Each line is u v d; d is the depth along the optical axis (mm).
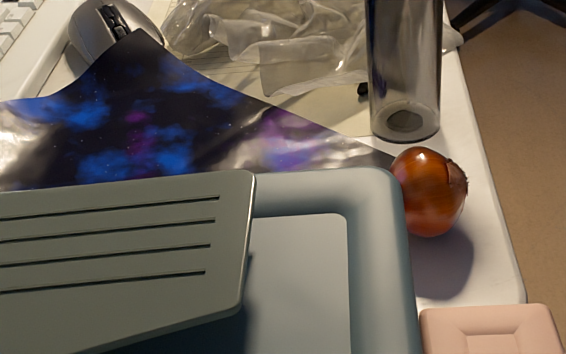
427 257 391
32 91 565
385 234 273
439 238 401
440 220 379
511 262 382
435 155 385
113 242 251
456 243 397
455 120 487
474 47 2055
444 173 378
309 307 255
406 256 265
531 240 1442
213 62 588
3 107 530
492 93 1863
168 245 244
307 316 252
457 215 385
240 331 250
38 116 537
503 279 373
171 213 259
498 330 310
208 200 261
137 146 504
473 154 456
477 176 439
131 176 477
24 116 531
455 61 547
